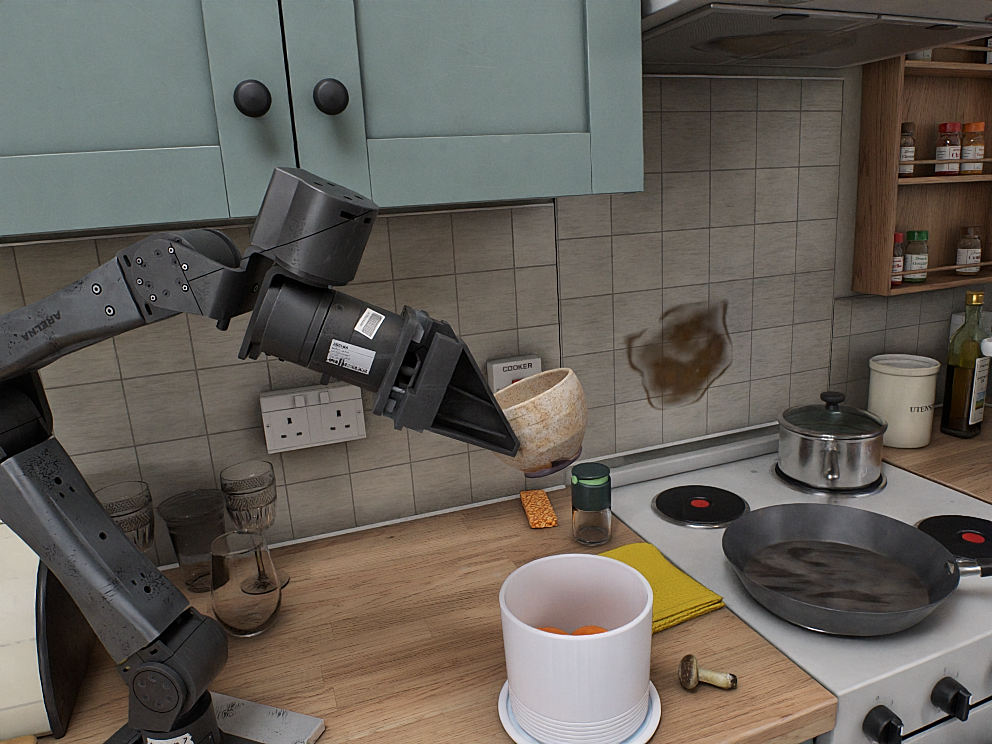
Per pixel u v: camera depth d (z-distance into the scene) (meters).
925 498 1.114
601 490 1.007
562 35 0.759
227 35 0.641
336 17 0.670
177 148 0.648
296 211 0.458
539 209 1.116
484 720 0.695
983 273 1.454
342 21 0.673
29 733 0.685
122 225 0.645
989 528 0.989
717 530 1.059
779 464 1.234
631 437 1.271
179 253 0.470
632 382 1.247
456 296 1.100
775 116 1.231
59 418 0.941
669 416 1.291
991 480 1.154
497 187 0.763
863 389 1.450
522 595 0.724
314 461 1.078
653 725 0.661
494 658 0.791
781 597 0.783
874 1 0.779
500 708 0.697
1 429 0.552
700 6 0.775
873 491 1.143
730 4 0.768
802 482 1.177
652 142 1.159
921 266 1.361
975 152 1.352
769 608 0.828
